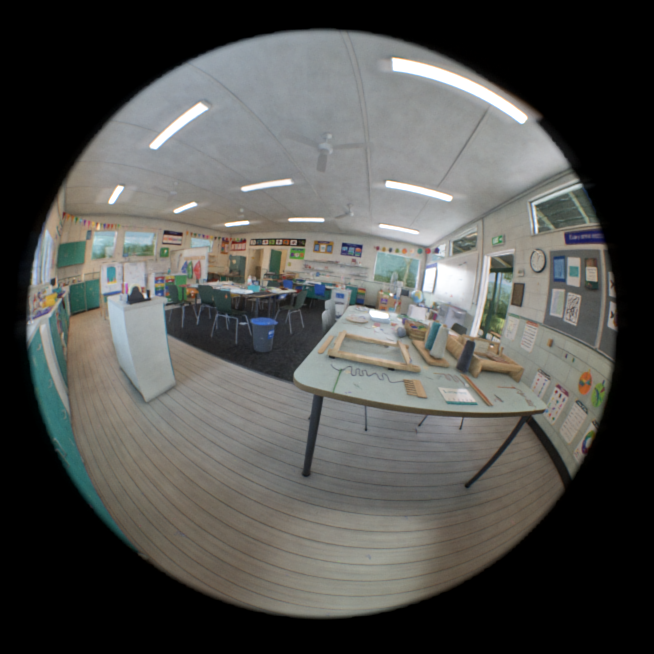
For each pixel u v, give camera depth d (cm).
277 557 25.5
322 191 323.4
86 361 76.1
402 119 87.6
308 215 502.5
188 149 126.2
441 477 66.6
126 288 74.1
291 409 127.8
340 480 73.0
